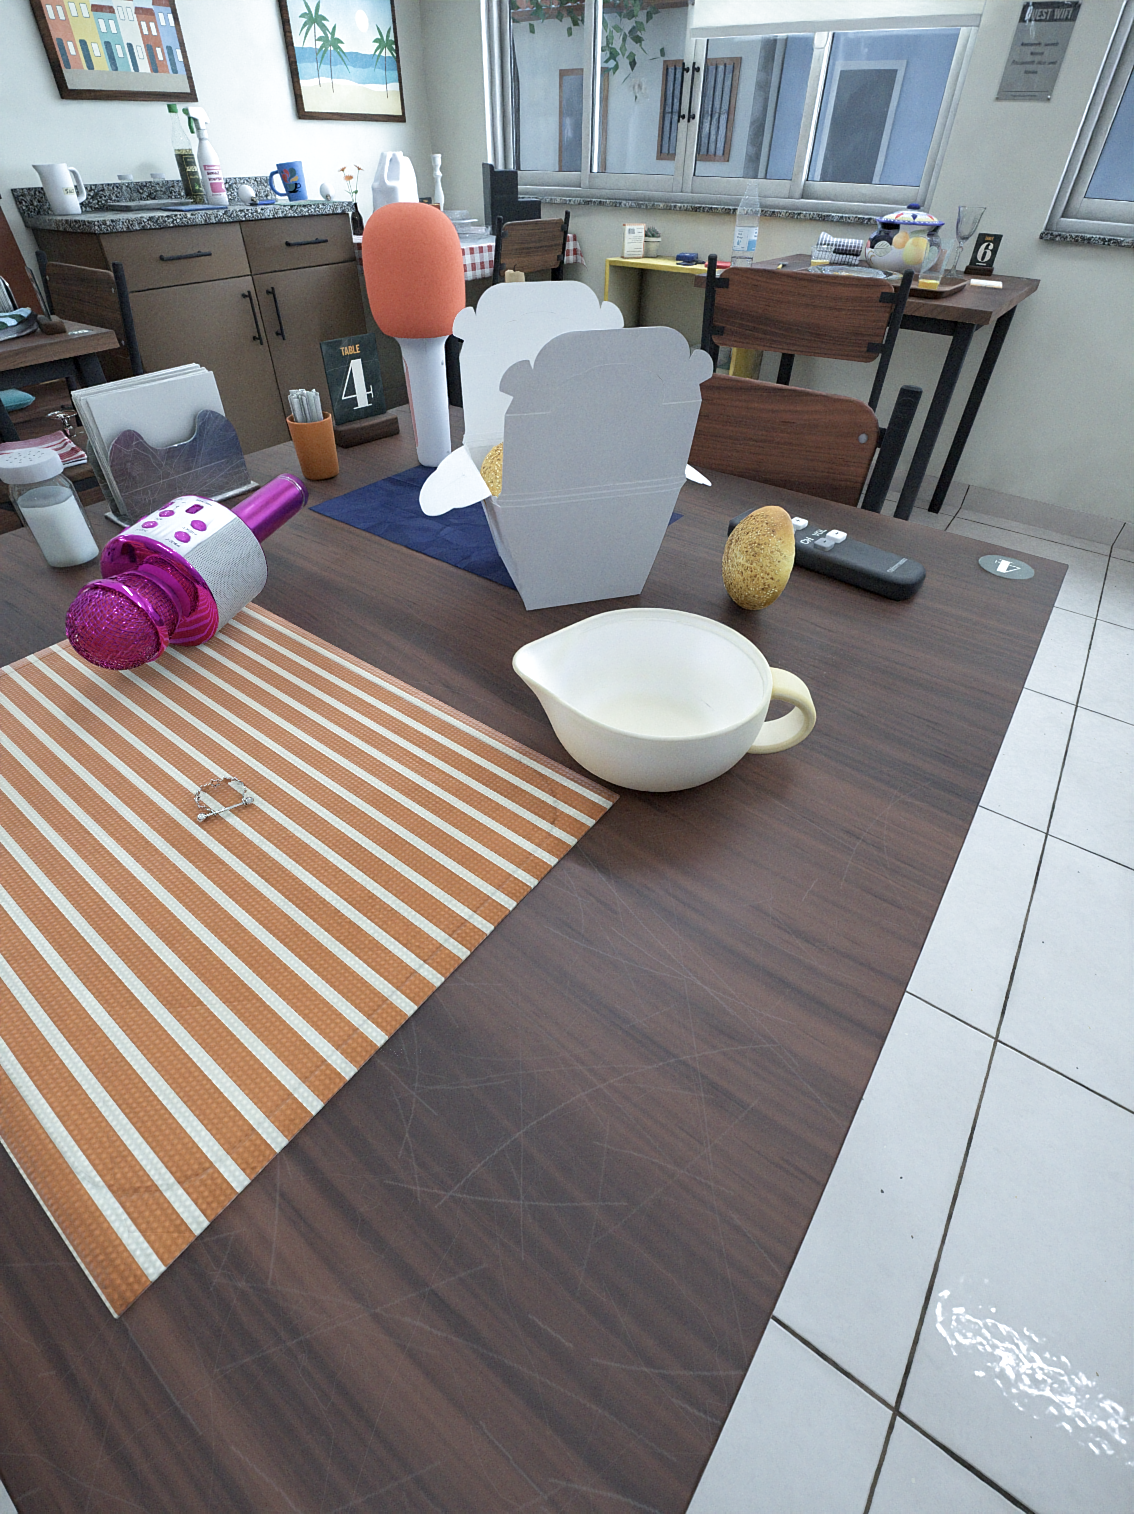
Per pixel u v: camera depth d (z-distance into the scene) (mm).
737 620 503
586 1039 268
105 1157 231
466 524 622
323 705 420
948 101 2028
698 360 391
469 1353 196
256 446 2482
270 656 459
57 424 1998
